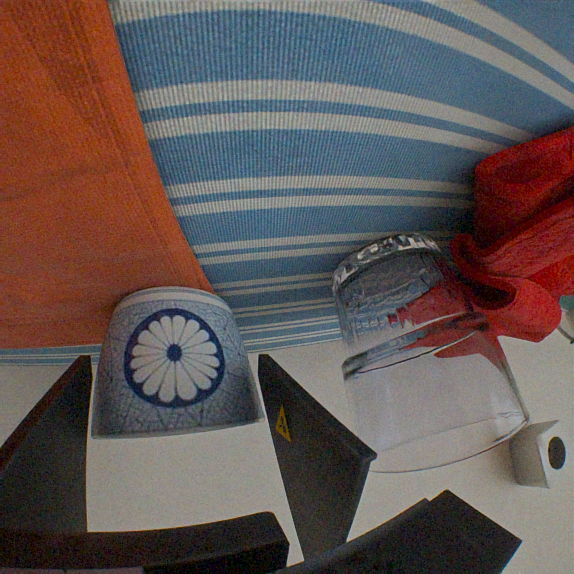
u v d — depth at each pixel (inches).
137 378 3.15
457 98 2.25
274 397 3.69
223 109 2.18
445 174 3.30
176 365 3.40
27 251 2.86
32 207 2.31
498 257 3.70
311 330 8.14
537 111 2.28
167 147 2.39
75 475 2.05
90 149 2.00
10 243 2.62
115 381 3.14
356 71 2.00
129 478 7.28
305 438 2.76
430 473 8.13
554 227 2.78
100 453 7.56
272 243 4.14
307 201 3.48
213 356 3.83
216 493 7.48
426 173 3.26
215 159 2.66
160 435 2.79
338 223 3.98
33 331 5.09
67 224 2.71
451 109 2.38
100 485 6.89
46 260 3.14
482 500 7.30
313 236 4.16
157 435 2.78
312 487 2.51
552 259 3.59
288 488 3.08
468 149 2.91
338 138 2.67
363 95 2.23
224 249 4.06
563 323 12.45
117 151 2.12
